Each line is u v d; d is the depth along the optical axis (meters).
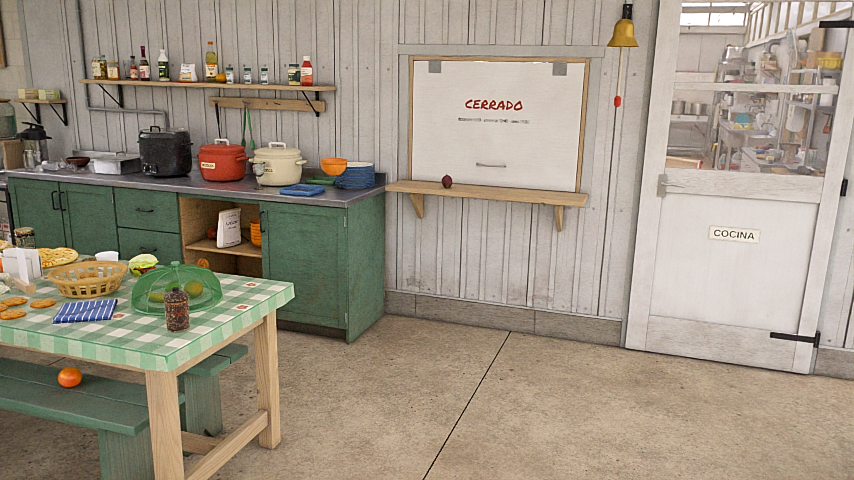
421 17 4.075
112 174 4.580
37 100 4.984
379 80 4.258
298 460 2.886
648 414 3.334
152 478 2.640
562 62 3.863
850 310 3.685
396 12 4.127
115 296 2.647
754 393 3.576
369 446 3.004
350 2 4.208
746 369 3.864
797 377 3.775
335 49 4.305
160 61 4.616
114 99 4.877
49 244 4.693
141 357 2.160
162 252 4.378
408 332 4.304
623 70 3.770
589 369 3.823
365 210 4.129
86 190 4.462
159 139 4.383
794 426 3.248
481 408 3.360
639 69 3.749
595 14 3.751
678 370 3.833
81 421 2.361
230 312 2.501
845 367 3.747
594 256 4.073
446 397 3.465
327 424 3.181
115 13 4.797
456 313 4.453
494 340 4.204
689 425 3.238
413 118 4.242
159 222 4.329
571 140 3.954
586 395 3.516
